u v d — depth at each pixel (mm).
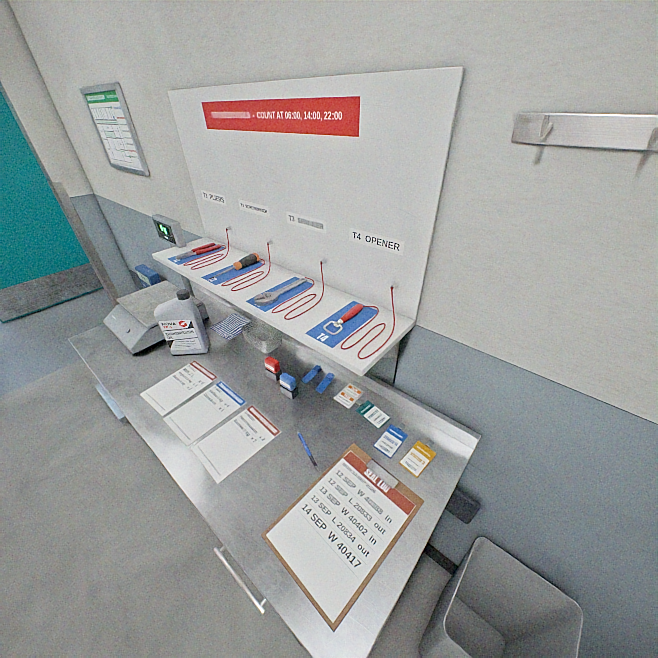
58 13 1228
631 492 631
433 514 698
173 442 855
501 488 878
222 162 973
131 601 1250
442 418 853
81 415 2021
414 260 691
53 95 1706
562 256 515
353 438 861
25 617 1205
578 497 722
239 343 1209
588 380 583
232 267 1007
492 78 463
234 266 1011
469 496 966
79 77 1381
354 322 769
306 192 804
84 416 2014
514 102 460
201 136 979
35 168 2653
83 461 1756
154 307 1237
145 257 2004
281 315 798
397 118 569
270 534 664
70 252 3078
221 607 1235
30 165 2622
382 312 805
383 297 805
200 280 964
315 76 647
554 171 469
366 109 598
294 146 756
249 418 917
